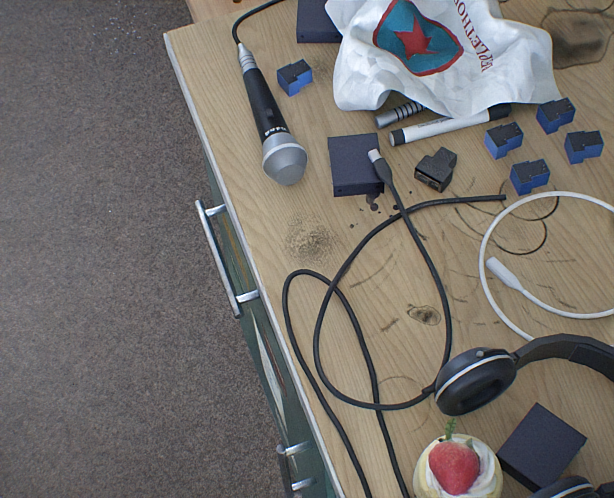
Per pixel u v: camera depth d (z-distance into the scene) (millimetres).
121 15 2403
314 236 1050
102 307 1983
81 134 2216
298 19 1185
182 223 2079
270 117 1090
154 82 2286
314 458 1227
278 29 1208
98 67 2318
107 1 2430
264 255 1040
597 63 1156
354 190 1066
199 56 1190
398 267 1025
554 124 1093
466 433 928
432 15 1199
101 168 2164
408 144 1107
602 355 928
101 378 1901
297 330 992
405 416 940
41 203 2122
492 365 879
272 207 1071
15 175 2165
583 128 1108
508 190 1069
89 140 2206
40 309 1987
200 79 1171
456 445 854
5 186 2150
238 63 1182
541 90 1117
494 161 1090
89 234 2075
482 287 1008
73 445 1833
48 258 2049
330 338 986
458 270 1020
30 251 2060
